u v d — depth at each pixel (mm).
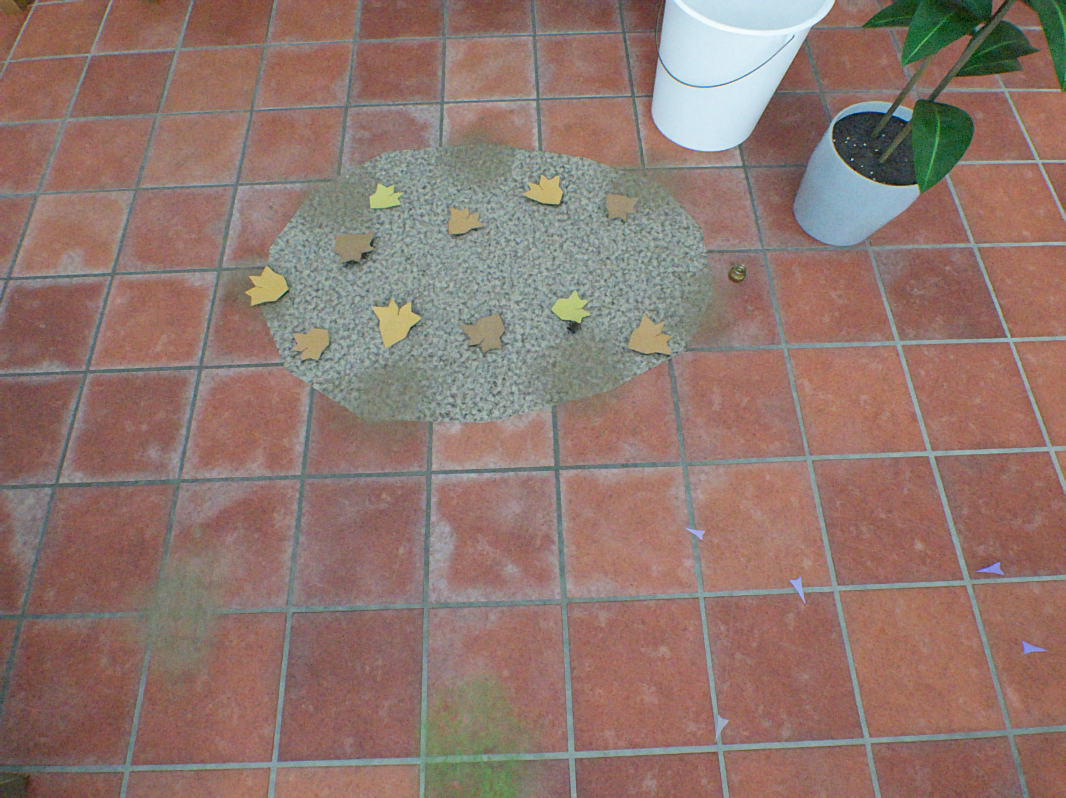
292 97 1116
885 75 1129
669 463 844
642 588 780
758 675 739
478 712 726
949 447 849
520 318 930
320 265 970
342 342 917
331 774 701
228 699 732
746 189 1025
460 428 864
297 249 983
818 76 1129
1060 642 750
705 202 1015
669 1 867
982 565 787
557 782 697
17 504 825
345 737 716
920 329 921
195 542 805
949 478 832
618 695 732
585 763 704
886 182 836
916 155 685
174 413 876
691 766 702
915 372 893
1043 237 986
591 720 722
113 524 814
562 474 838
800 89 1115
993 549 794
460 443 856
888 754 705
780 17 963
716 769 701
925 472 835
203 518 817
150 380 896
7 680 741
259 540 805
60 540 806
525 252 977
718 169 1042
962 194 1020
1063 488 826
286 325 929
